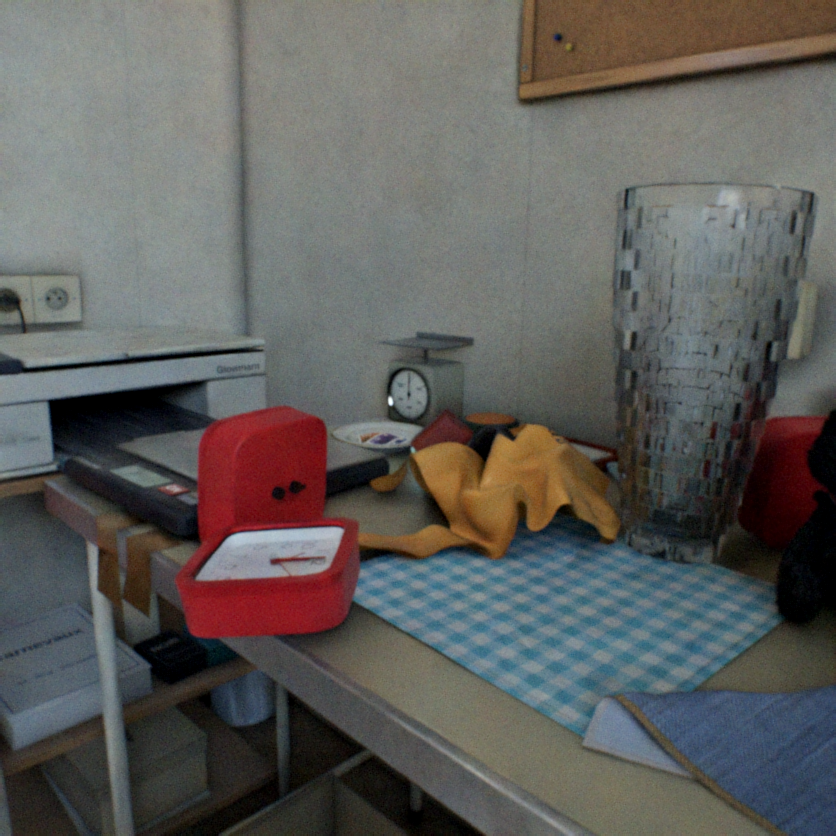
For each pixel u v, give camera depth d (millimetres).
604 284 966
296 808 999
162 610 1425
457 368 1073
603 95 927
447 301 1172
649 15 853
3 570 1335
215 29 1440
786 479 616
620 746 376
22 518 1344
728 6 789
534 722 398
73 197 1310
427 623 501
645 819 329
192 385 1115
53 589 1408
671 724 379
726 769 356
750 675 446
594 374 997
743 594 553
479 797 360
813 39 730
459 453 657
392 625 500
